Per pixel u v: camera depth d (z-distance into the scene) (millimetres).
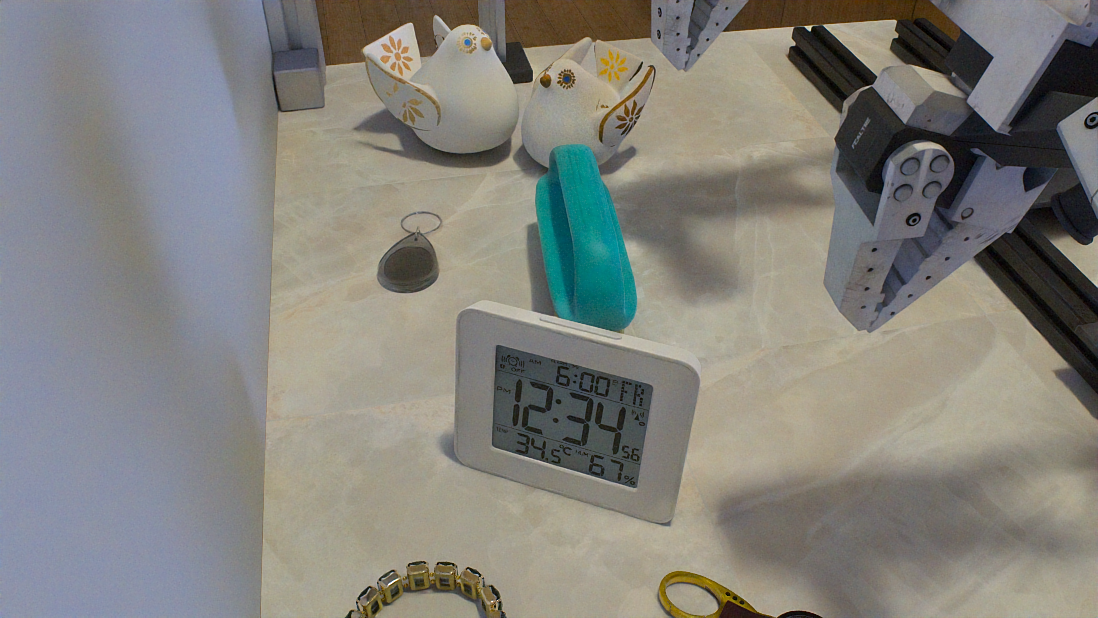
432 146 666
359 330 527
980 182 290
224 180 443
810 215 621
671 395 387
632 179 654
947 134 282
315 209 622
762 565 409
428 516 428
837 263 331
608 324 477
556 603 393
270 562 407
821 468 452
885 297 339
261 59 657
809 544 417
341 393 489
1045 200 575
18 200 190
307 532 420
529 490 440
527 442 431
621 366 389
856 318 339
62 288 210
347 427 470
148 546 247
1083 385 498
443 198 633
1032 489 442
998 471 451
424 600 394
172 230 324
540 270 572
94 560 206
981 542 418
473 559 410
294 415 476
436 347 517
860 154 294
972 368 507
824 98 753
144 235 286
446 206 625
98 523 212
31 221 196
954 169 291
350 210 621
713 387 495
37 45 212
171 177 333
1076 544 417
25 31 205
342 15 2664
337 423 472
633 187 646
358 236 598
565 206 502
